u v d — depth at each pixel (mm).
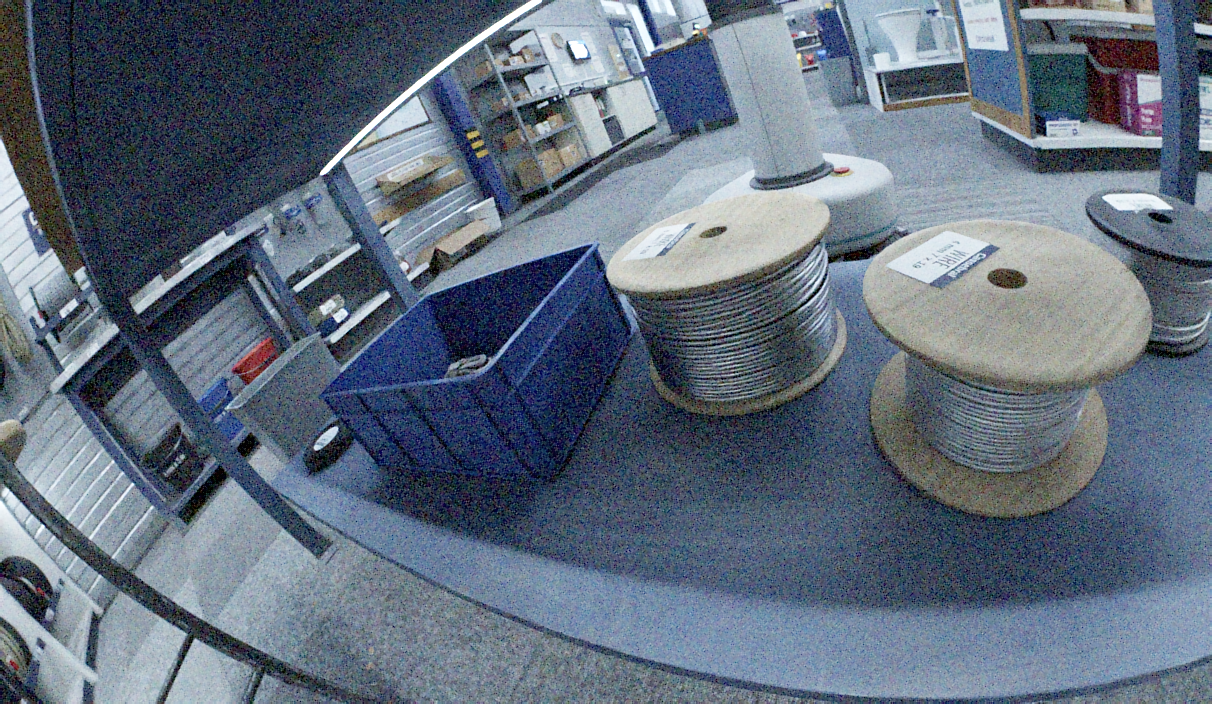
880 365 405
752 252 377
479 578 376
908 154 1496
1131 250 228
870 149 1712
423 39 433
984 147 1304
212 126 276
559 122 4386
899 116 2134
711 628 268
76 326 1071
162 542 1262
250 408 798
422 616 590
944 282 267
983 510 237
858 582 251
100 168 163
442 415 448
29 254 761
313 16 233
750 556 303
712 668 243
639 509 383
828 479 329
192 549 1078
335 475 657
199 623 266
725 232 436
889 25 2074
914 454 301
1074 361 165
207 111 245
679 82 3715
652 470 417
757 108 714
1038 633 159
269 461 1421
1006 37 830
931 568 233
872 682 194
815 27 8647
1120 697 156
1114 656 115
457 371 725
